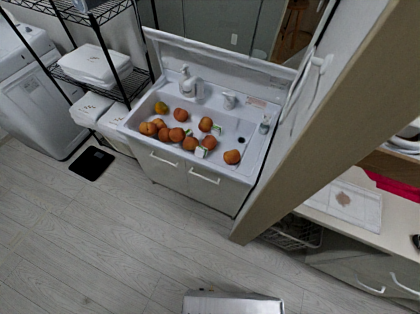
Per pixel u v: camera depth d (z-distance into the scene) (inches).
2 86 46.30
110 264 54.72
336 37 17.42
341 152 15.71
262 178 31.49
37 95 53.87
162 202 64.39
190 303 32.52
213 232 60.13
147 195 65.43
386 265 34.02
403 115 11.65
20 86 49.47
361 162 17.90
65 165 70.04
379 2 10.07
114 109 54.87
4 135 72.63
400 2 8.24
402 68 9.94
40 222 59.77
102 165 69.52
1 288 51.02
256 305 32.71
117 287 52.05
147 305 50.31
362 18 11.91
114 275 53.41
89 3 29.87
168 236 59.06
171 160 43.65
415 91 10.47
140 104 43.39
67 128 65.92
